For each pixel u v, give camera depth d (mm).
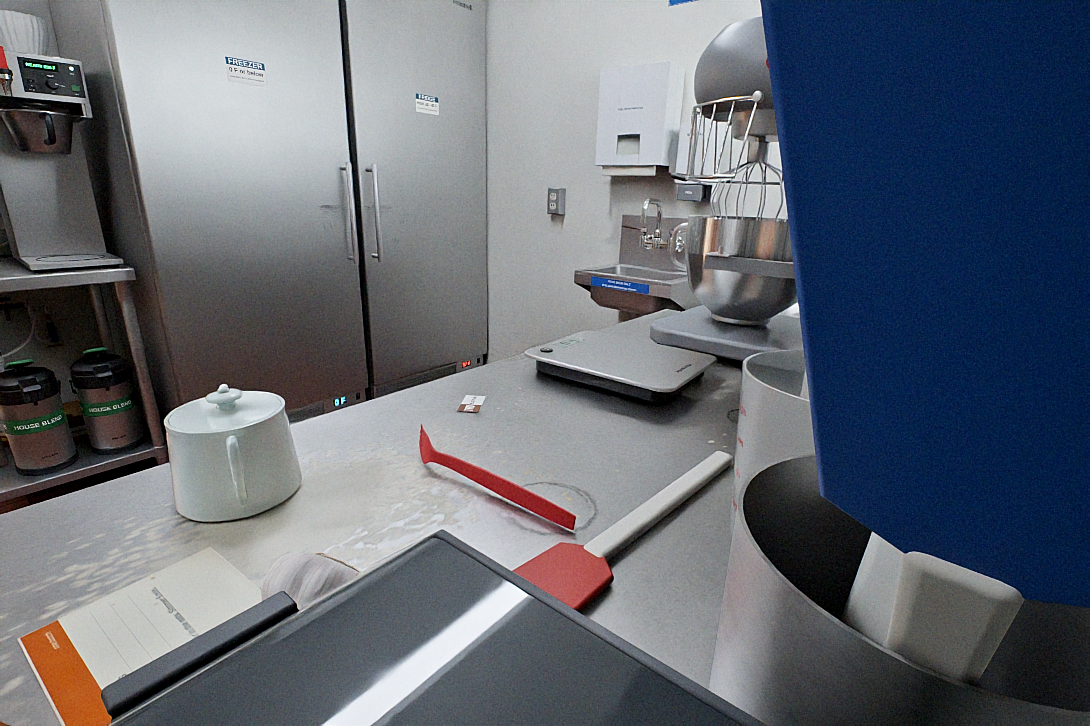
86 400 1727
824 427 83
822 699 124
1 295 1858
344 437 523
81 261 1572
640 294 1793
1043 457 62
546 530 389
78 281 1551
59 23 1695
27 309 1922
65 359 2043
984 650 95
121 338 2173
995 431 64
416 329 2402
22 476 1641
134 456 1810
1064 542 69
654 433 556
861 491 88
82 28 1530
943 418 68
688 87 1831
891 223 55
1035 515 69
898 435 75
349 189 1938
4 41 1397
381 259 2108
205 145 1597
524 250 2501
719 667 171
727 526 401
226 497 378
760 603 141
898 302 61
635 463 492
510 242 2548
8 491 1562
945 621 95
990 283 53
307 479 445
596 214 2196
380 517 397
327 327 2056
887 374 69
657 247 1944
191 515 380
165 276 1594
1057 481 63
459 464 450
